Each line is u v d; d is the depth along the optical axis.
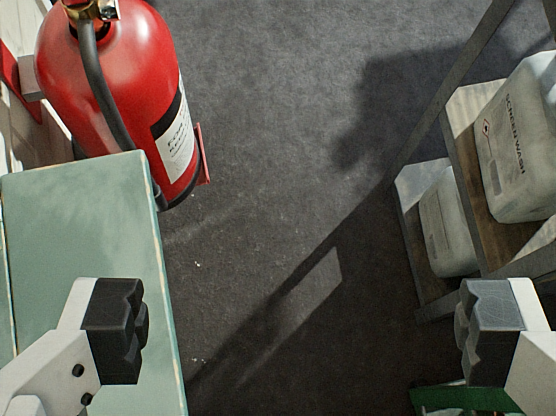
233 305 1.586
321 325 1.584
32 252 0.563
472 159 1.145
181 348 1.557
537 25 1.803
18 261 0.561
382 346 1.578
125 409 0.536
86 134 0.703
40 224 0.569
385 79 1.746
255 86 1.725
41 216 0.571
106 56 0.633
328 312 1.592
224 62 1.738
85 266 0.562
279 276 1.608
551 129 0.903
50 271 0.560
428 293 1.512
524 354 0.135
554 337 0.133
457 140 1.153
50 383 0.132
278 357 1.561
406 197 1.565
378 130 1.710
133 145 0.691
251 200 1.651
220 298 1.589
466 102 1.171
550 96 0.913
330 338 1.577
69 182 0.579
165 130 0.752
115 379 0.147
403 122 1.718
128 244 0.568
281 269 1.612
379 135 1.707
